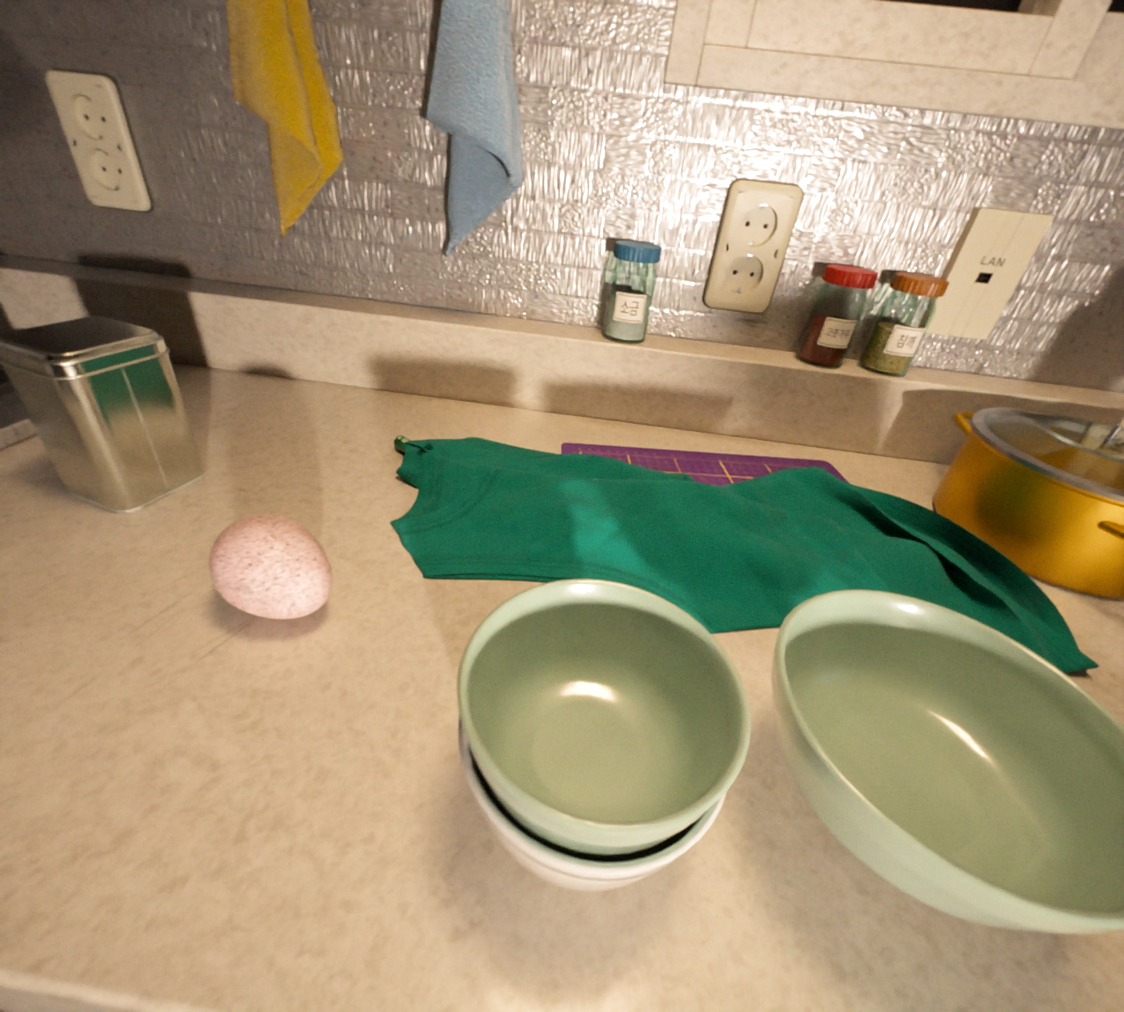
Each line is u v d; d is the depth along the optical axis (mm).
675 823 157
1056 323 560
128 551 360
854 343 595
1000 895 153
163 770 242
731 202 525
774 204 522
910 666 268
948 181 504
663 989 194
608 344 567
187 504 410
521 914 209
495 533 410
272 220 593
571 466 492
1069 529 400
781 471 507
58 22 515
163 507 404
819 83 473
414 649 313
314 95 499
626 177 532
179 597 330
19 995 187
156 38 513
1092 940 219
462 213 531
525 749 225
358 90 518
